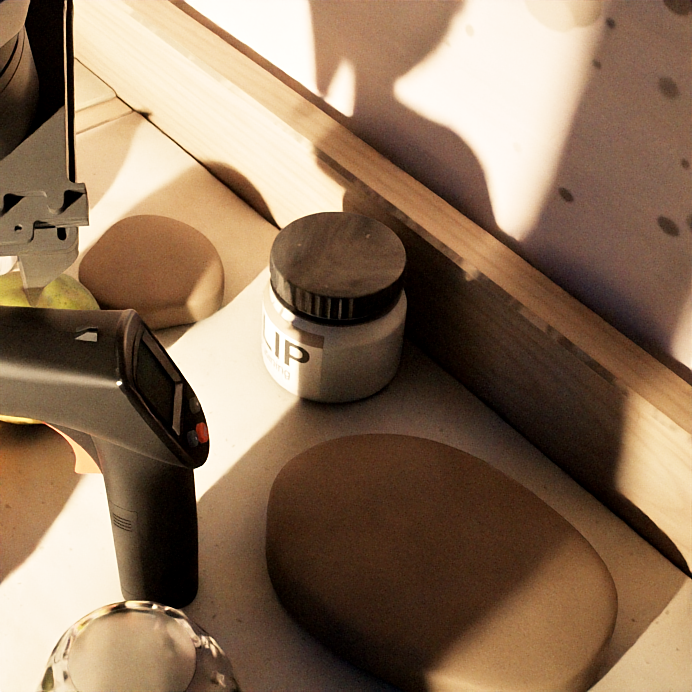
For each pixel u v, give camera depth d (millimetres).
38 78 424
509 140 623
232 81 739
